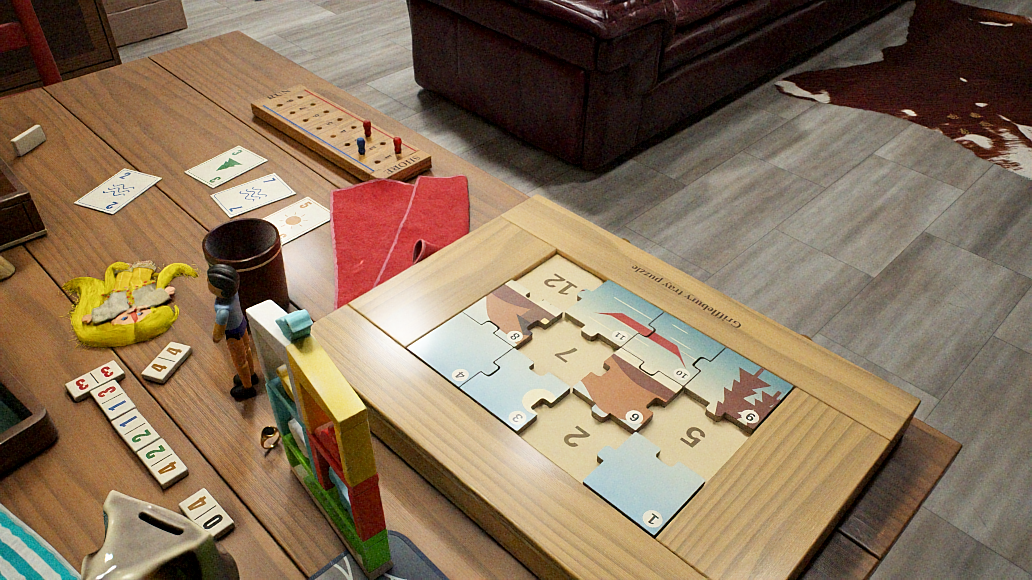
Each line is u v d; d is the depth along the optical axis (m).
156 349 0.804
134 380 0.771
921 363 1.861
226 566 0.536
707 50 2.522
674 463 0.660
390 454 0.711
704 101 2.656
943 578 1.440
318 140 1.086
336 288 0.880
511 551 0.630
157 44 3.117
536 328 0.782
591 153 2.356
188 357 0.797
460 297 0.803
